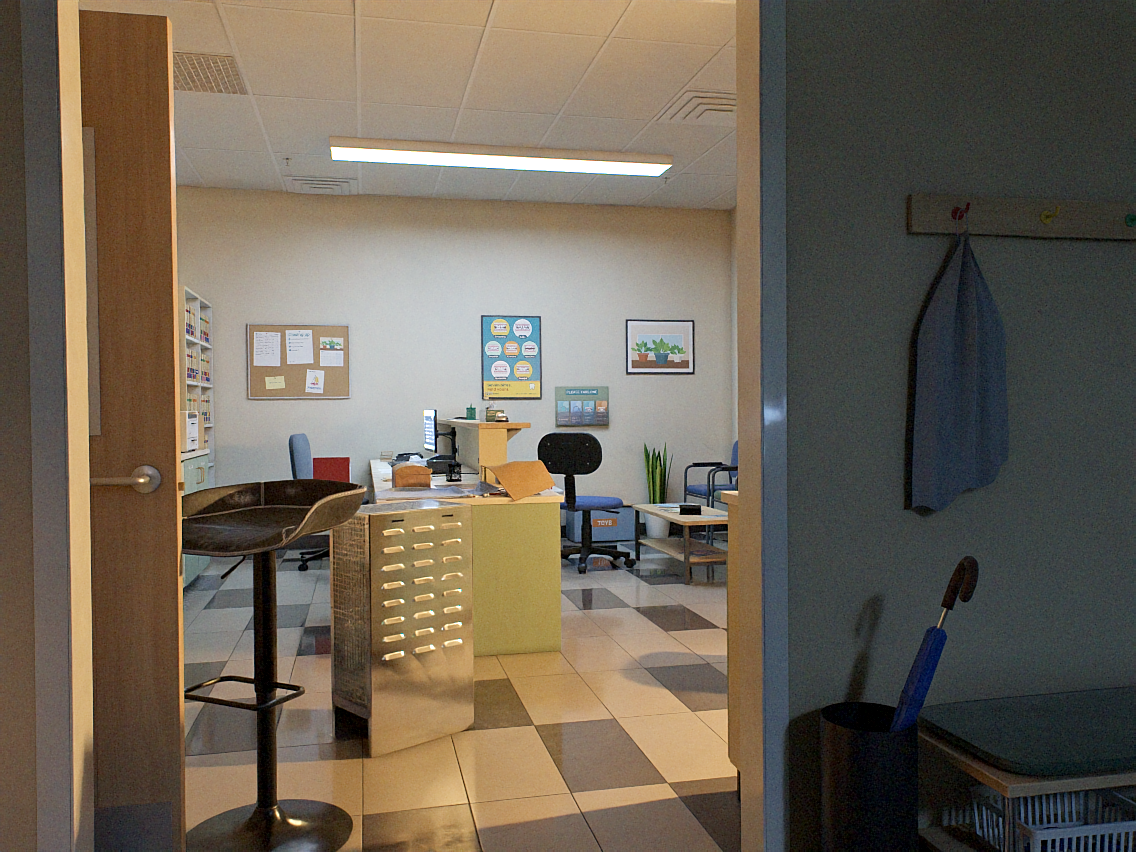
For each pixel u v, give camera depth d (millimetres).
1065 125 2274
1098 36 2290
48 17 1770
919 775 2215
